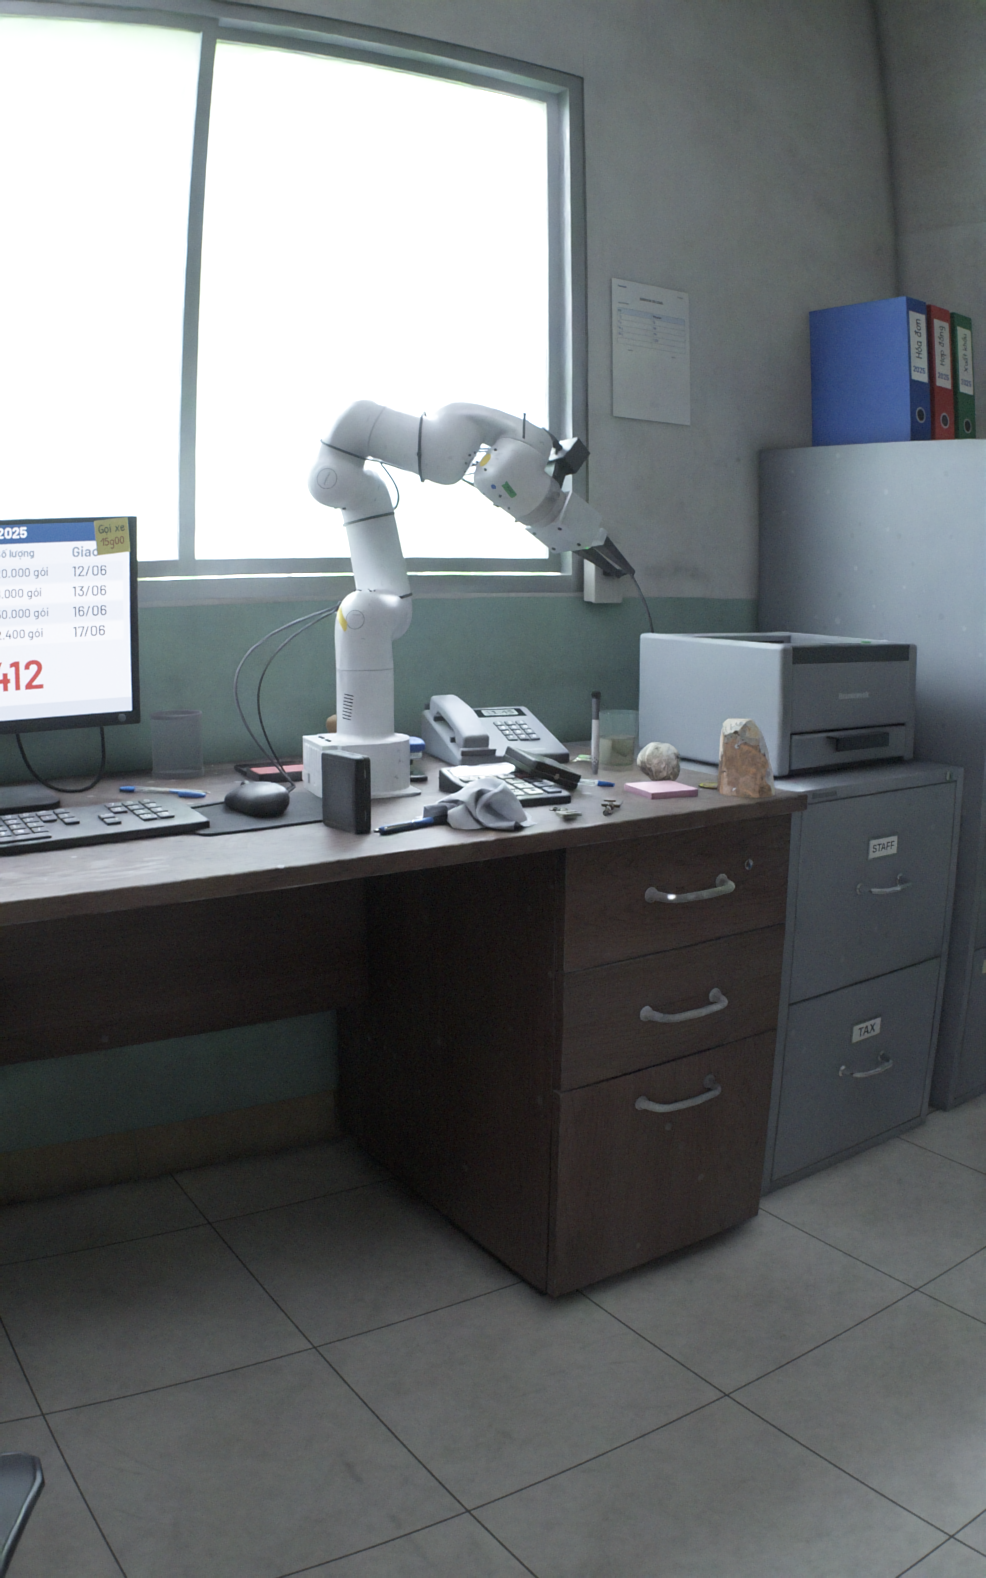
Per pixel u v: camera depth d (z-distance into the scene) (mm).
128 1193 1946
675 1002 1651
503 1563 1112
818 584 2433
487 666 2238
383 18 1897
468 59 2015
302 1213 1915
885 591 2284
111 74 1682
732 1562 1094
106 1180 1964
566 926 1525
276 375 1979
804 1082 1965
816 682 1947
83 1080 1921
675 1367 1487
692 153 2325
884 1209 1886
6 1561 558
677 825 1575
